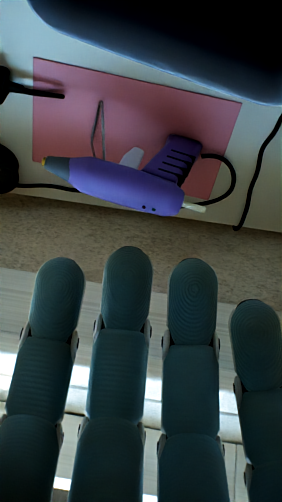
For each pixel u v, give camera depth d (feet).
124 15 1.270
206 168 2.042
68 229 2.331
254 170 2.019
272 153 1.949
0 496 0.370
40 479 0.396
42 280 0.470
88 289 2.047
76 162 1.714
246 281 2.177
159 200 1.723
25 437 0.422
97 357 0.487
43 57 1.821
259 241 2.326
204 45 1.289
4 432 0.431
